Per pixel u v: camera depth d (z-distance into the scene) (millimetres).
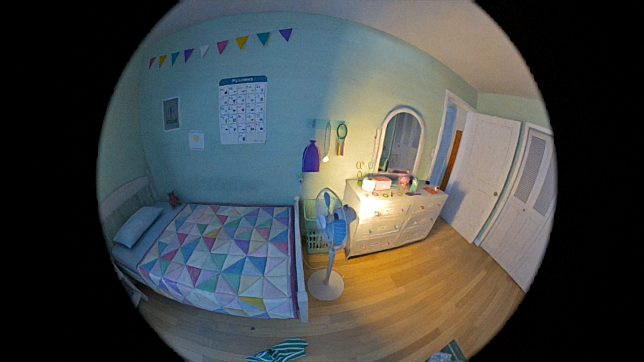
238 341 529
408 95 1272
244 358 418
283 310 624
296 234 1026
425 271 1255
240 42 779
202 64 772
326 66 1044
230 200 1377
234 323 654
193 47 655
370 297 1041
